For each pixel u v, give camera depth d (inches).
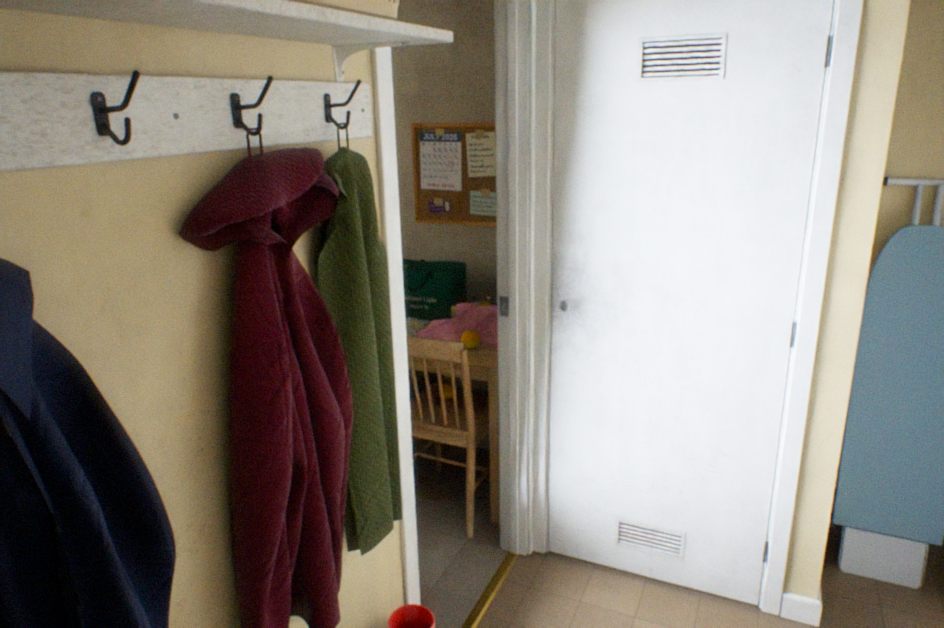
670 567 94.34
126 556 34.56
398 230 56.59
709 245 80.15
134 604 30.05
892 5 66.54
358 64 49.92
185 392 38.09
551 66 82.04
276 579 42.62
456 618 89.72
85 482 28.07
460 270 118.19
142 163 34.01
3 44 27.49
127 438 30.30
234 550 41.27
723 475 87.36
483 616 89.96
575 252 87.37
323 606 44.74
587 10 78.57
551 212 87.19
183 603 39.60
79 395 29.64
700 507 89.94
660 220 81.73
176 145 34.84
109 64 31.82
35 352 27.81
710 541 90.70
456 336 107.32
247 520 39.71
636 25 76.82
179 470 38.28
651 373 87.61
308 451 42.24
